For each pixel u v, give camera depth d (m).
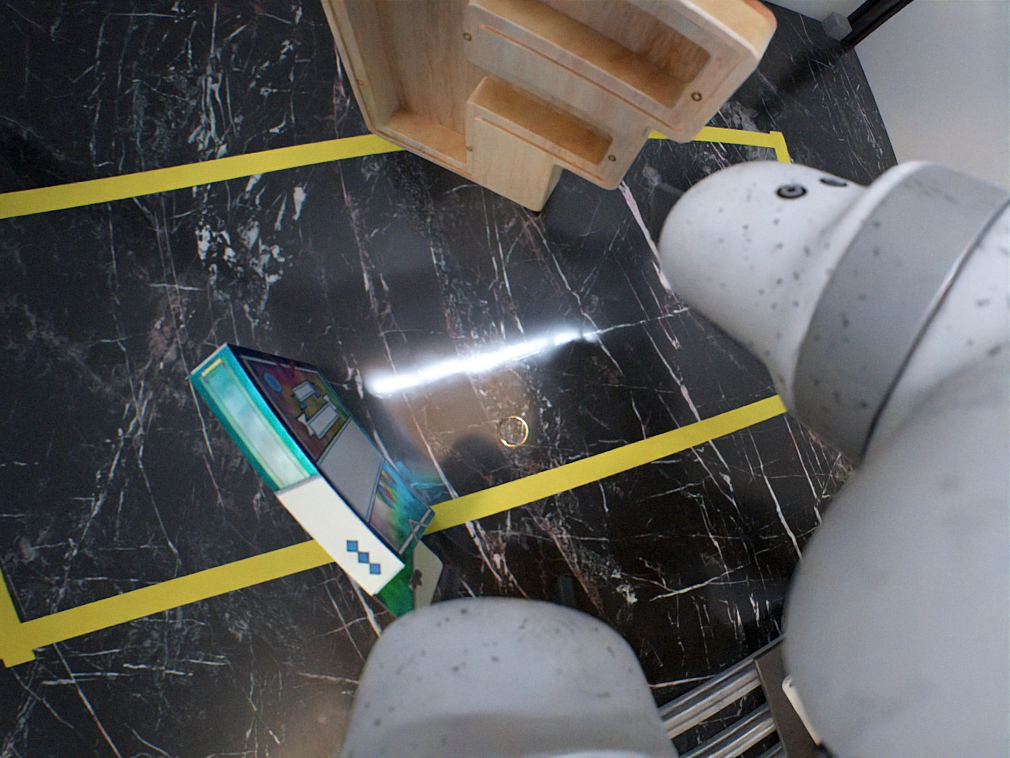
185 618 0.108
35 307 0.076
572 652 0.077
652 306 0.301
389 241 0.203
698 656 0.289
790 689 0.296
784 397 0.095
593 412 0.270
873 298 0.069
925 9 0.392
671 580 0.286
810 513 0.363
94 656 0.075
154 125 0.110
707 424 0.316
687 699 0.270
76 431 0.087
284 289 0.164
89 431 0.091
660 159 0.314
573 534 0.253
